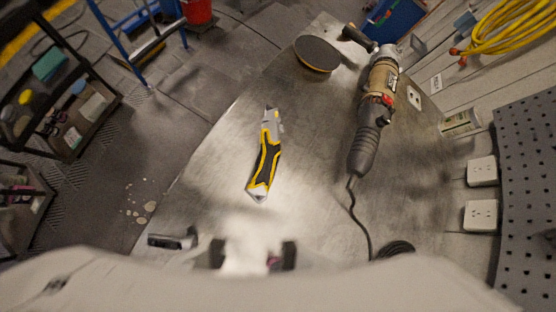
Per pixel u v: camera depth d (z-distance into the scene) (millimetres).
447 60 645
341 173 309
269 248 251
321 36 397
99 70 1092
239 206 256
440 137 435
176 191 240
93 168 917
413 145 384
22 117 449
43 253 677
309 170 296
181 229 229
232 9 1532
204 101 1217
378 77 307
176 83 1199
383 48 345
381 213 311
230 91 1283
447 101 570
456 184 398
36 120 472
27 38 891
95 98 836
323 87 349
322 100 339
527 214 162
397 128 380
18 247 530
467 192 351
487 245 234
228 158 269
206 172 257
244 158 275
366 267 62
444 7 801
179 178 245
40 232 689
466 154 403
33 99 476
